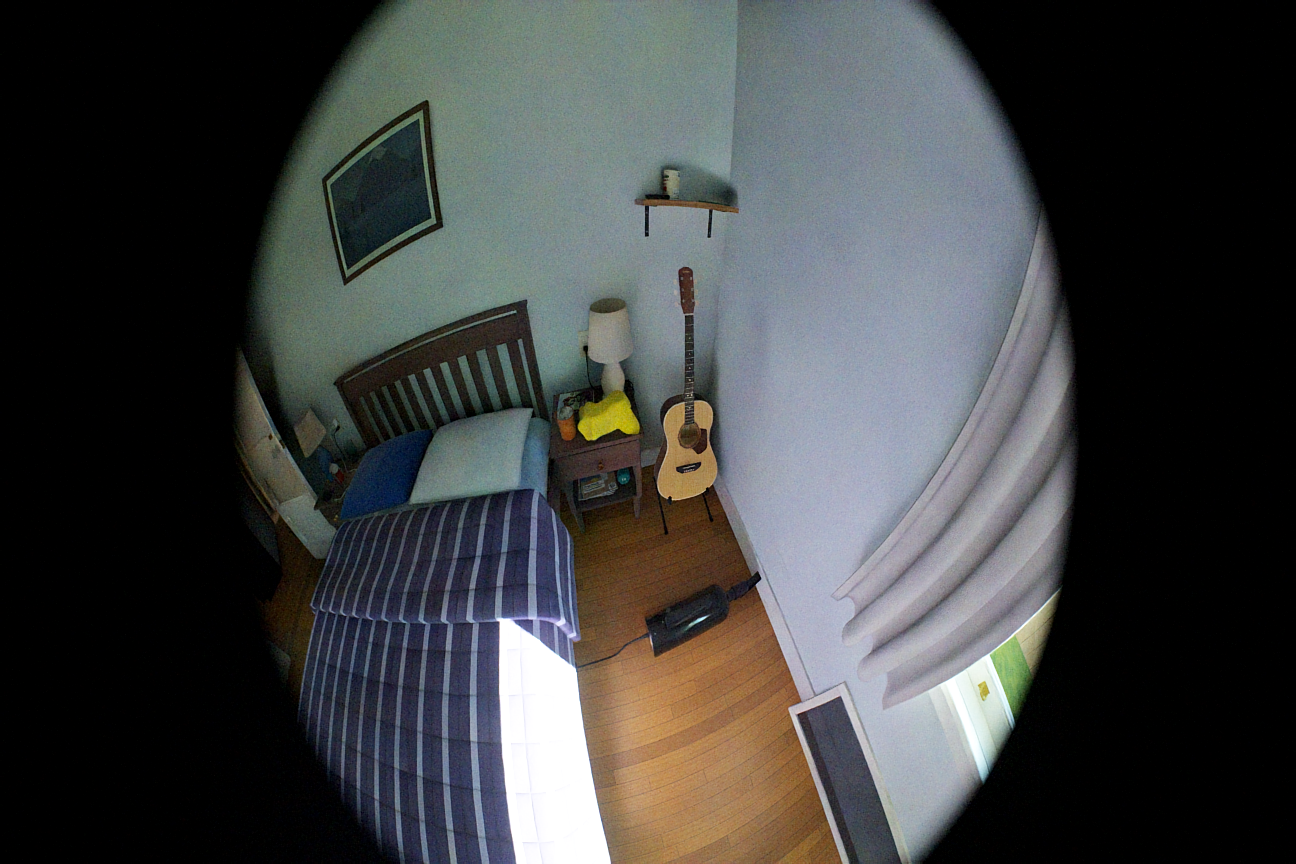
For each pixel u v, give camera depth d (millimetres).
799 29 361
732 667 997
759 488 1187
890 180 339
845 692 589
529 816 288
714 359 1495
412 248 688
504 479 870
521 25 416
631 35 561
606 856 347
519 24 410
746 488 1312
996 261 147
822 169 527
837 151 455
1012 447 127
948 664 211
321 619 332
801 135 551
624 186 912
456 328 902
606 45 566
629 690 938
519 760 376
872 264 466
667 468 1380
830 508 740
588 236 981
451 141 559
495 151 662
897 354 446
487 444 917
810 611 842
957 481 278
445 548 696
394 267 679
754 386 1133
